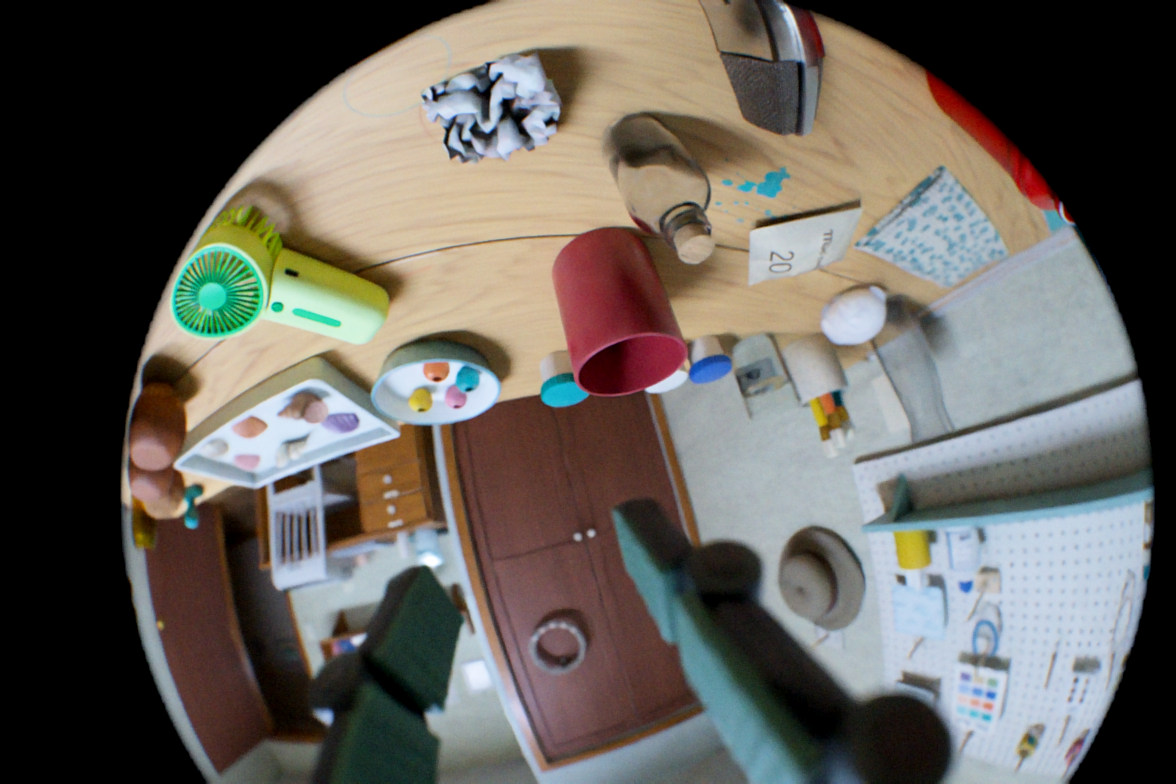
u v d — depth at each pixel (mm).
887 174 110
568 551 1339
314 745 1134
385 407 243
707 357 331
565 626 1243
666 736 1312
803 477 792
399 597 58
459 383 258
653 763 1271
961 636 388
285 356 139
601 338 157
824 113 75
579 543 1357
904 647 524
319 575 985
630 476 1474
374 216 92
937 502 430
